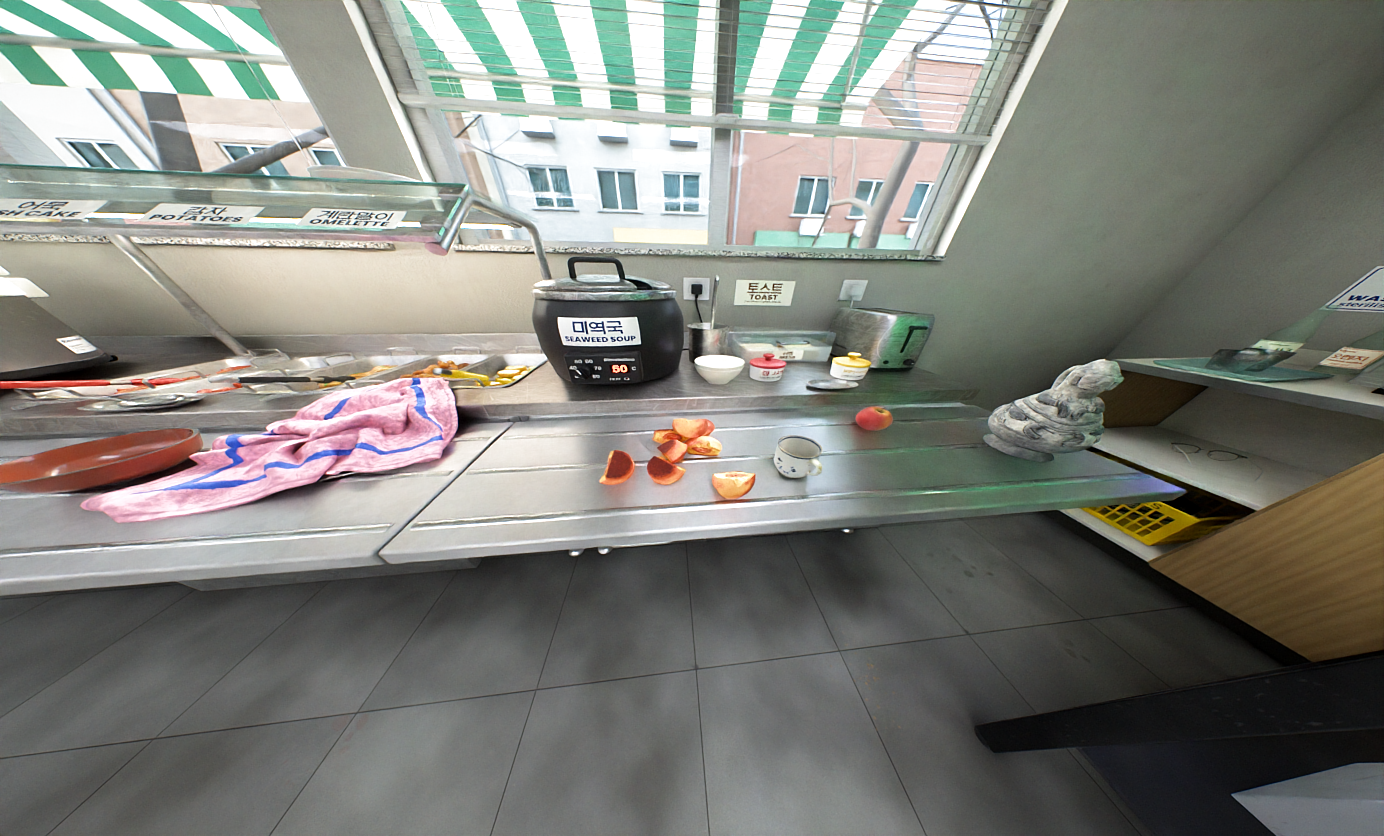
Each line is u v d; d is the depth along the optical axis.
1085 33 0.676
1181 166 0.868
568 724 0.631
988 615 0.848
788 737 0.616
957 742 0.612
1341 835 0.370
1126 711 0.408
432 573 0.950
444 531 0.323
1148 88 0.749
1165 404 1.099
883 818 0.524
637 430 0.545
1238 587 0.768
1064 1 0.648
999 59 0.738
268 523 0.331
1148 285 1.107
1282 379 0.724
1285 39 0.718
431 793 0.544
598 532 0.324
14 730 0.613
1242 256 0.992
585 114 0.681
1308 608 0.683
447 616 0.830
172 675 0.701
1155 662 0.747
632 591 0.902
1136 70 0.725
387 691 0.678
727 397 0.603
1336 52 0.743
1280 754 0.484
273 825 0.511
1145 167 0.860
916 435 0.539
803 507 0.363
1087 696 0.683
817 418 0.602
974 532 1.132
